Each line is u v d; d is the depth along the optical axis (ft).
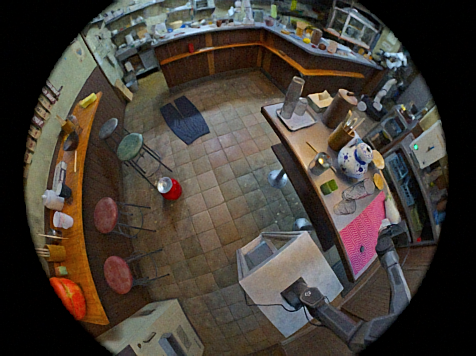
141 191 4.871
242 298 3.648
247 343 2.941
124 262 2.326
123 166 5.256
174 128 5.861
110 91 5.038
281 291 1.331
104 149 4.196
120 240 3.618
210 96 6.701
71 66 1.972
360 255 1.448
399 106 3.445
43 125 1.274
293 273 1.408
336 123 2.069
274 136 5.784
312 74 4.533
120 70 6.281
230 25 4.474
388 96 6.582
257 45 6.009
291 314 1.204
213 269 3.999
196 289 3.727
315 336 2.609
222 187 4.977
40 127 1.182
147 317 2.121
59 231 1.356
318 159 1.679
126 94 6.364
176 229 4.431
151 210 4.628
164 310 2.526
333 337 2.140
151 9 4.431
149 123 6.099
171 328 2.209
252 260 3.408
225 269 4.008
